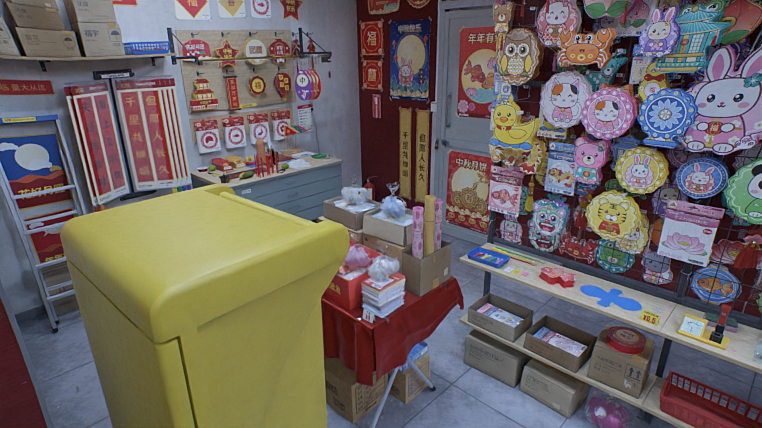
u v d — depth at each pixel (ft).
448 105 13.800
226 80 12.880
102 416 7.930
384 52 15.334
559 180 7.390
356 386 7.479
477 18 12.335
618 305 6.654
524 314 8.651
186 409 3.926
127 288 3.820
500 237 8.840
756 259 5.784
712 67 5.370
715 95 5.412
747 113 5.286
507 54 7.030
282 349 4.732
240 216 5.179
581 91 6.522
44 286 10.338
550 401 7.842
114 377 5.119
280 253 4.341
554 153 7.329
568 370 7.369
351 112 16.791
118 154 11.324
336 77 15.897
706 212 5.990
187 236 4.620
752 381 8.513
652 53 5.471
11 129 9.859
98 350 5.347
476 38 12.520
